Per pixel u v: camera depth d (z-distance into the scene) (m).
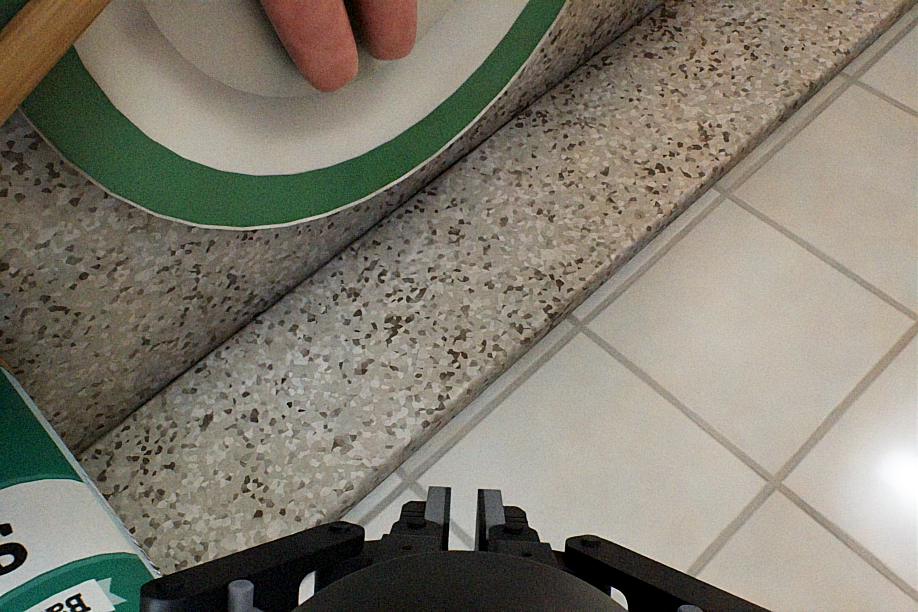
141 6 0.262
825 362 0.387
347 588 0.120
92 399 0.366
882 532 0.346
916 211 0.424
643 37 0.485
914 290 0.402
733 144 0.439
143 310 0.354
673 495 0.361
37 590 0.233
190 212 0.309
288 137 0.330
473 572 0.117
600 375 0.393
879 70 0.474
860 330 0.393
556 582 0.119
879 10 0.480
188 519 0.360
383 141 0.368
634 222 0.419
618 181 0.433
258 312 0.411
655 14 0.494
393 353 0.393
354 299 0.410
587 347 0.401
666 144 0.443
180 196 0.302
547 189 0.434
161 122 0.281
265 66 0.313
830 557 0.343
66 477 0.272
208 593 0.169
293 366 0.394
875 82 0.470
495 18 0.372
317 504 0.359
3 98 0.213
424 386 0.383
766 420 0.375
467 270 0.413
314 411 0.381
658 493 0.362
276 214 0.343
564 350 0.401
